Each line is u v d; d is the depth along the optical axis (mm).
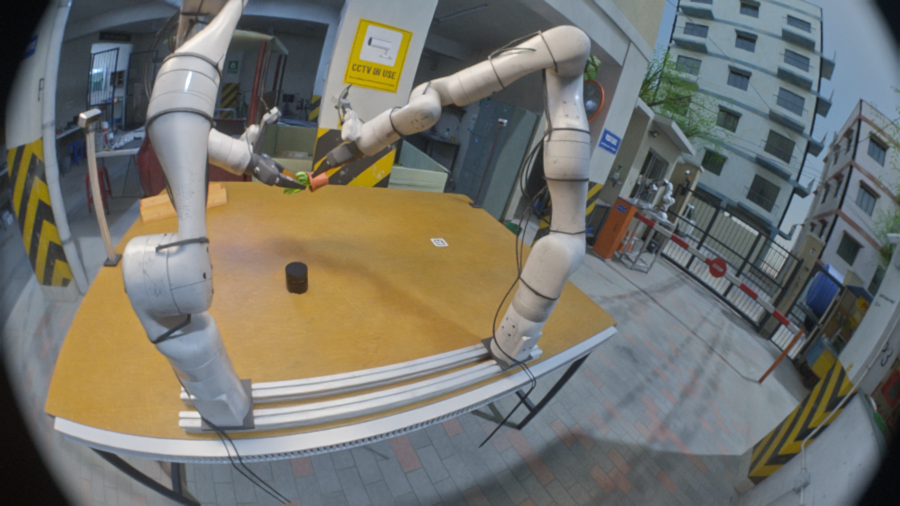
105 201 1341
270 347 485
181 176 185
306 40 5494
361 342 594
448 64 5262
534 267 534
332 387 440
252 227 825
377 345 603
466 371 575
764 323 3269
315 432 374
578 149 463
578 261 511
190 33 210
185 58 163
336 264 817
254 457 296
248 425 300
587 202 2777
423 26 1196
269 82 5595
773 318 3169
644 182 4697
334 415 394
